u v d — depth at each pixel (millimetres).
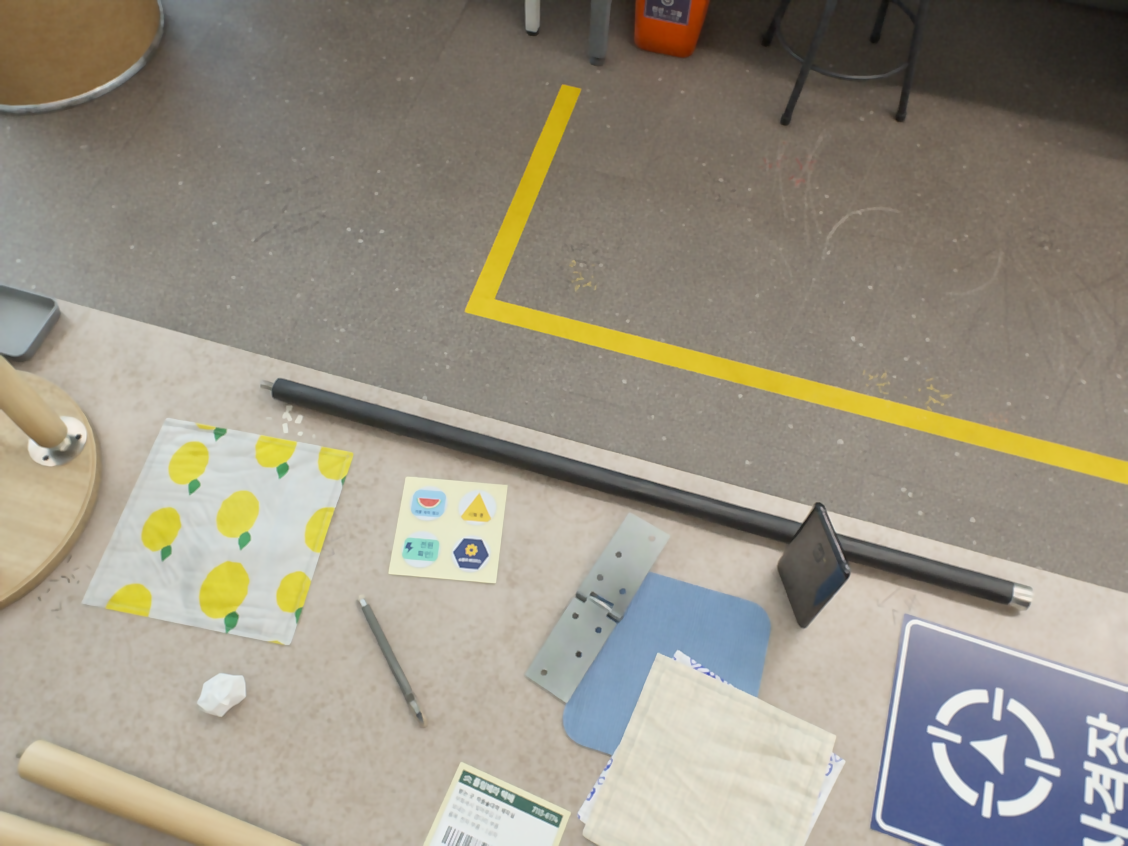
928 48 2411
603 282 2033
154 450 1015
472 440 999
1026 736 877
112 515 979
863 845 831
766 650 912
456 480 1003
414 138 2239
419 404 1048
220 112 2276
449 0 2487
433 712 884
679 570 955
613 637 917
